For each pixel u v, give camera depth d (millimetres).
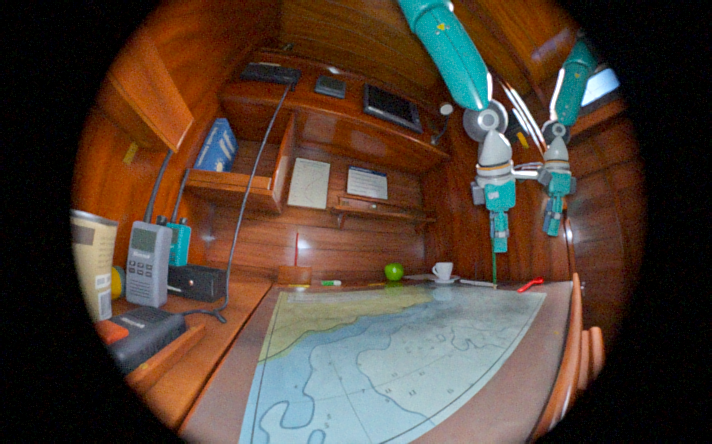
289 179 614
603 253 289
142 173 146
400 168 818
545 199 294
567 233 244
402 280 590
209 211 432
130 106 62
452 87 178
